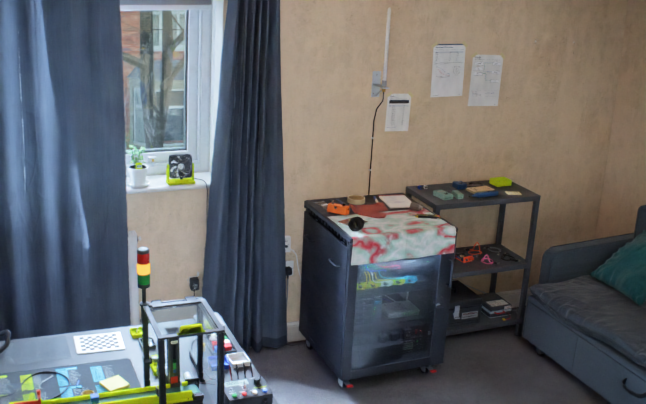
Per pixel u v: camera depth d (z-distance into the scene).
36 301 4.026
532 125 5.029
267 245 4.457
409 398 4.262
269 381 4.351
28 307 4.016
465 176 4.943
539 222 5.279
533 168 5.130
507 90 4.881
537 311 4.661
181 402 2.625
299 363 4.553
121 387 2.765
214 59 4.218
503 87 4.864
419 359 4.350
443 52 4.634
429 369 4.432
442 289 4.270
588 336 4.276
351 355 4.168
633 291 4.451
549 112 5.052
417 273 4.299
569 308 4.435
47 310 4.042
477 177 4.980
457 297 4.826
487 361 4.678
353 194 4.678
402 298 4.623
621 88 5.175
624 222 5.242
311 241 4.382
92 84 3.819
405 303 4.478
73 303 4.087
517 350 4.819
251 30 3.993
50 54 3.697
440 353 4.394
